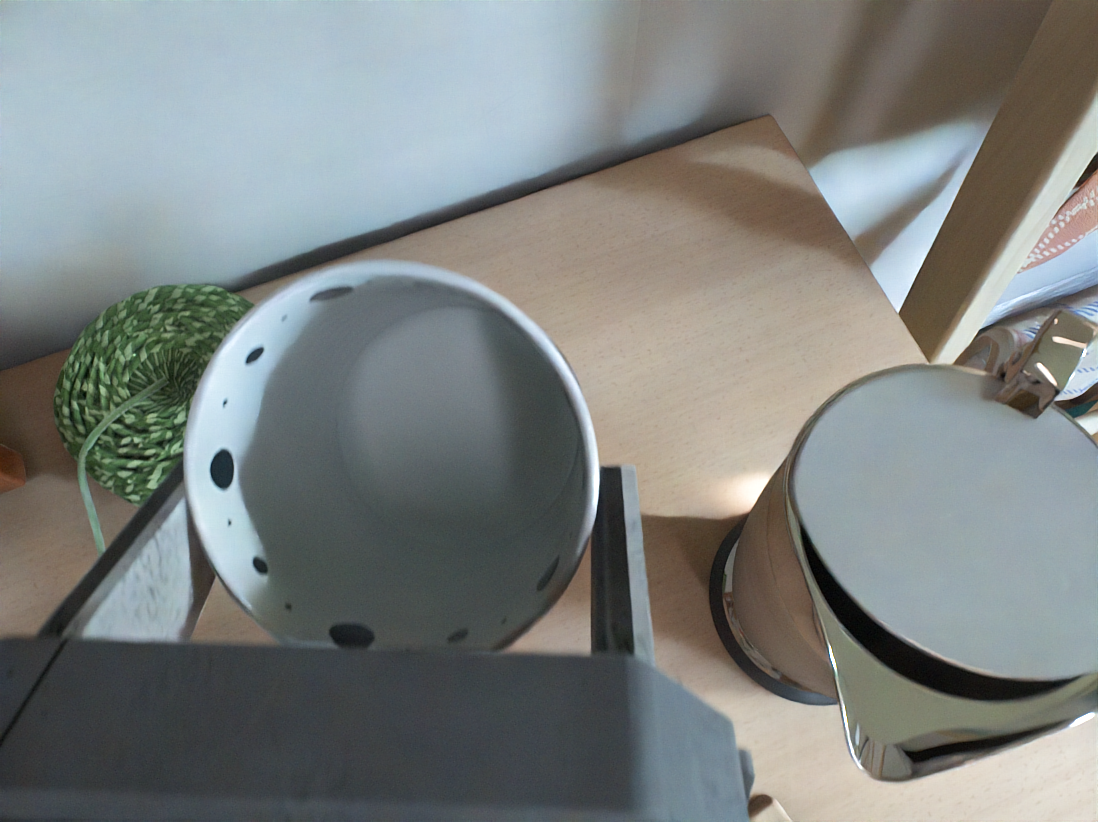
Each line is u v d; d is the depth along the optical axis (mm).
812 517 247
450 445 229
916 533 245
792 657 289
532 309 461
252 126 384
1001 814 363
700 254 474
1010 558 242
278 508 182
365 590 185
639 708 100
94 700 101
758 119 510
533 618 151
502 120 447
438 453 230
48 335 464
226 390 158
